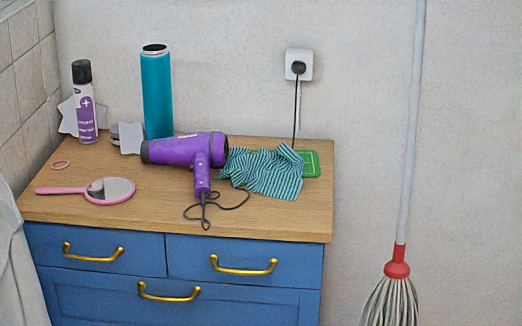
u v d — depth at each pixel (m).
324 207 1.370
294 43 1.556
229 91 1.631
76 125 1.654
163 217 1.331
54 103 1.632
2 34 1.307
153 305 1.456
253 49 1.573
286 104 1.631
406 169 1.529
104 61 1.625
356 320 1.930
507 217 1.716
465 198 1.702
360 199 1.735
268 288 1.389
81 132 1.615
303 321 1.422
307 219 1.329
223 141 1.472
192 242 1.352
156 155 1.495
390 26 1.511
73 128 1.653
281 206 1.373
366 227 1.774
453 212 1.725
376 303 1.644
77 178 1.469
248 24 1.545
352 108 1.618
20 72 1.415
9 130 1.380
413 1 1.476
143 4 1.546
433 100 1.585
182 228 1.320
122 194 1.389
